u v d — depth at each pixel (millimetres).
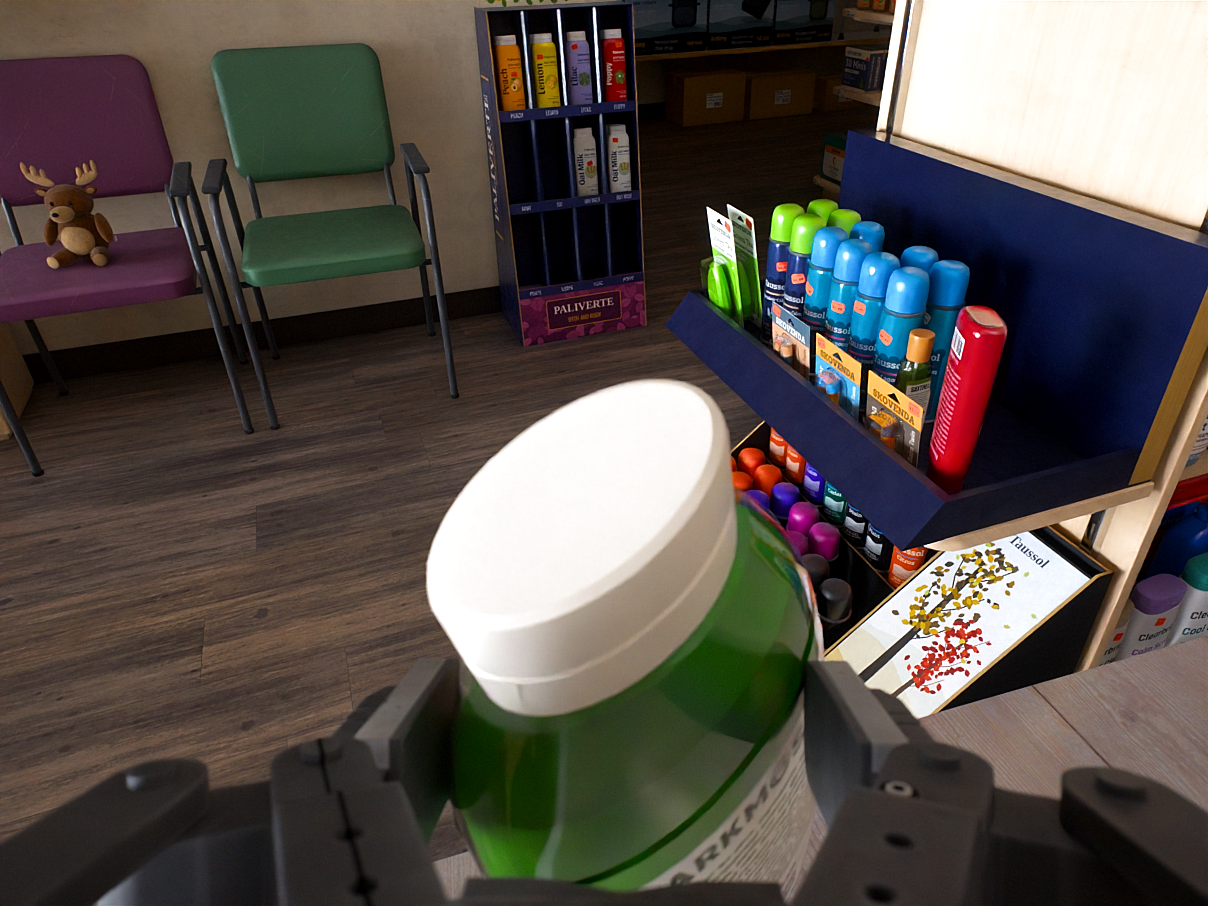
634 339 2729
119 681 1525
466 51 2479
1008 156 1064
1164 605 1165
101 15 2141
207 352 2651
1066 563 1045
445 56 2465
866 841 75
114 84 2158
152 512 1963
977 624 1072
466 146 2615
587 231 2717
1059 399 996
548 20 2425
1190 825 87
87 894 82
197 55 2253
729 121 5612
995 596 1077
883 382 936
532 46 2372
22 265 2053
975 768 100
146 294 1978
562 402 2378
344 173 2417
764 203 4003
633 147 2599
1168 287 841
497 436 2226
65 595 1725
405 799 83
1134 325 884
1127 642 1201
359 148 2396
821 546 1287
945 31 1123
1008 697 500
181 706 1473
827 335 1093
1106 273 903
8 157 2128
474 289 2861
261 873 98
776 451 1489
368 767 101
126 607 1690
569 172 2537
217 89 2247
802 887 68
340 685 1505
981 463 973
